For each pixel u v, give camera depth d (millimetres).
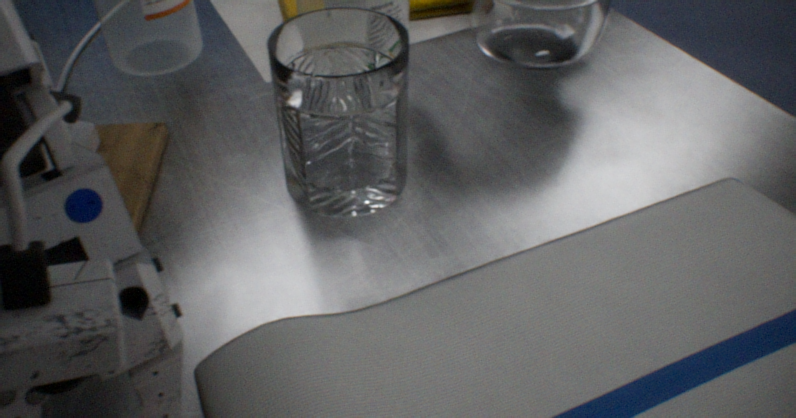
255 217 441
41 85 259
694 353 343
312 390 315
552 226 423
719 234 401
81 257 264
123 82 572
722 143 475
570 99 523
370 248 416
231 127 517
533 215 430
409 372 340
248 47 606
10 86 273
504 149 481
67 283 208
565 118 505
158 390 284
